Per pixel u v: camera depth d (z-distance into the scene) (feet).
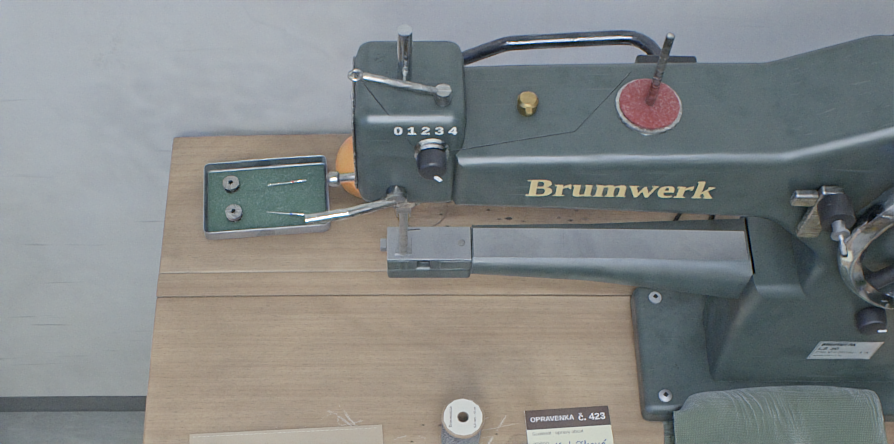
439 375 3.185
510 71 2.178
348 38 3.199
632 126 2.101
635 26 3.125
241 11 3.089
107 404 5.790
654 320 3.135
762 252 2.597
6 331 5.005
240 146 3.491
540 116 2.132
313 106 3.502
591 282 3.287
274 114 3.541
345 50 3.249
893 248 2.349
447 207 3.391
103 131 3.615
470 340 3.223
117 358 5.280
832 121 2.039
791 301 2.591
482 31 3.164
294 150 3.481
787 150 2.069
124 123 3.576
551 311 3.253
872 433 2.988
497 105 2.149
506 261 2.599
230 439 3.120
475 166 2.119
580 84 2.155
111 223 4.154
